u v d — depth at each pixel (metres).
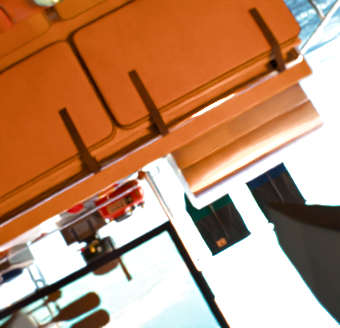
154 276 1.256
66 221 3.257
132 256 1.258
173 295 1.250
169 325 1.228
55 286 1.240
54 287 1.242
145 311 1.218
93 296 1.201
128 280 1.232
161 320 1.225
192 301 1.243
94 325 1.199
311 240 0.058
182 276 1.250
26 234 1.668
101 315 1.194
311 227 0.056
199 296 1.236
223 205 3.154
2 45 1.132
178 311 1.243
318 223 0.054
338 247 0.051
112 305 1.198
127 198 2.928
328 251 0.054
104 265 1.223
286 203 0.070
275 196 3.155
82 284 1.208
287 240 0.069
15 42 1.157
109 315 1.193
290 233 0.066
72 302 1.221
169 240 1.259
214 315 1.222
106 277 1.215
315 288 0.064
